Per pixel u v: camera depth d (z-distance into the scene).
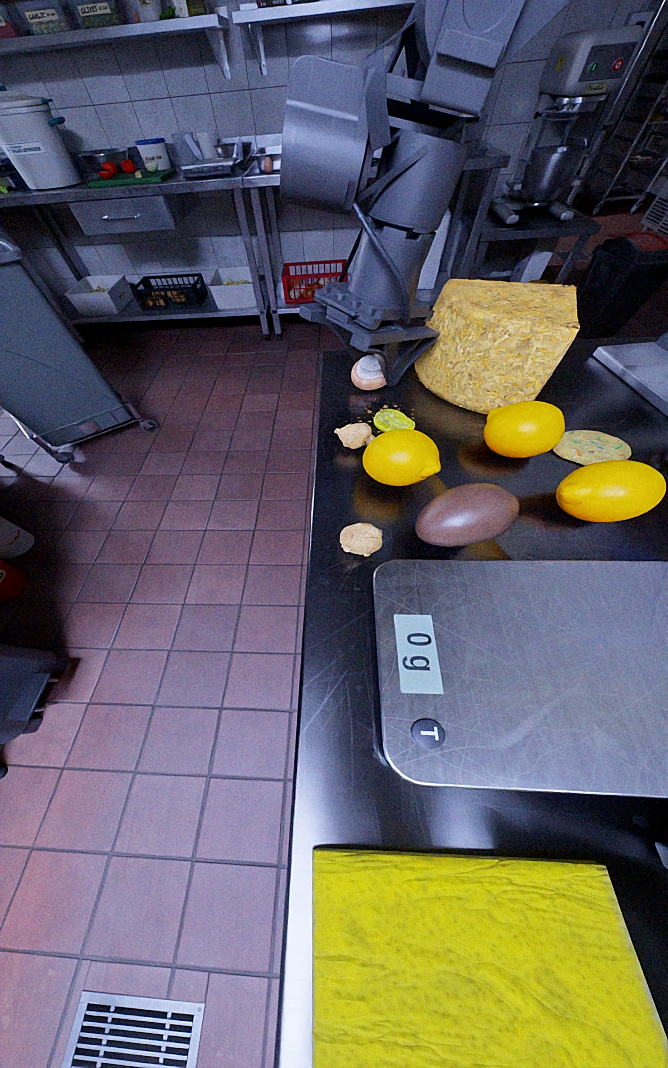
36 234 2.280
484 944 0.149
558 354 0.294
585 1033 0.134
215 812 0.869
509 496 0.236
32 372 1.333
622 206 3.712
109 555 1.366
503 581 0.236
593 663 0.202
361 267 0.280
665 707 0.187
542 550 0.268
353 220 2.161
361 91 0.198
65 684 1.079
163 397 2.032
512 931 0.151
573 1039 0.134
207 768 0.924
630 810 0.175
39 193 1.669
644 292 1.856
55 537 1.439
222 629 1.154
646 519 0.279
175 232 2.247
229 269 2.277
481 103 0.189
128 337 2.542
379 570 0.247
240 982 0.703
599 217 3.536
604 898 0.154
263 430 1.781
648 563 0.238
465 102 0.189
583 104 1.478
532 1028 0.136
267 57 1.606
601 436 0.327
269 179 1.591
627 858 0.165
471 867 0.163
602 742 0.179
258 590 1.233
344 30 1.534
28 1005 0.702
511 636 0.214
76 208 1.719
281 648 1.104
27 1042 0.675
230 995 0.694
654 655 0.202
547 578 0.236
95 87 1.703
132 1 1.484
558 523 0.282
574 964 0.144
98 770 0.939
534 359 0.303
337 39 1.556
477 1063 0.132
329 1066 0.134
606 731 0.182
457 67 0.178
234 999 0.691
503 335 0.302
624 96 2.761
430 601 0.231
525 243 2.152
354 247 0.290
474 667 0.205
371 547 0.257
